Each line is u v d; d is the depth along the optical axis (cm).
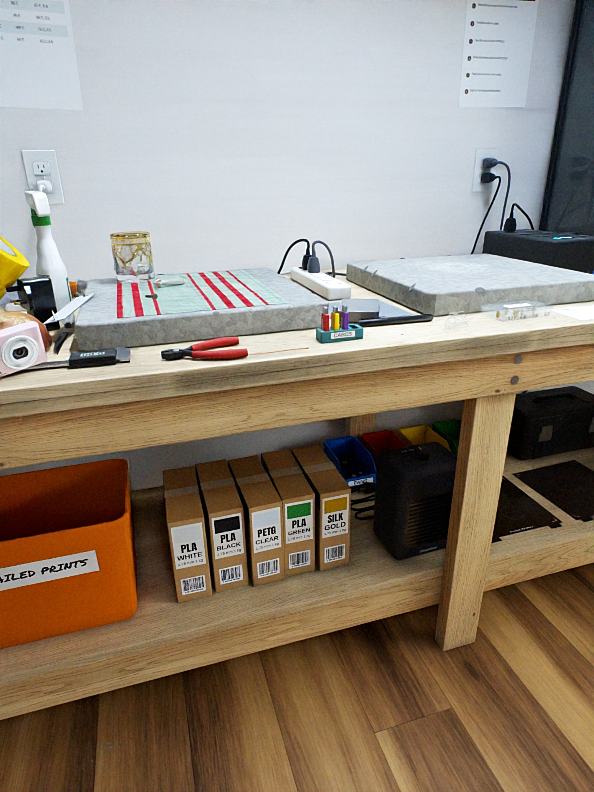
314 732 102.9
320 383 79.4
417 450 113.6
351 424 159.1
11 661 94.2
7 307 101.7
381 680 113.3
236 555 106.7
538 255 126.8
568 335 86.2
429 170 142.4
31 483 108.9
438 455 114.5
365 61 127.3
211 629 101.5
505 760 97.3
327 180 135.4
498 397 95.9
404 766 96.7
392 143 136.7
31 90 110.2
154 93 116.9
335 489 108.0
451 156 142.8
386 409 84.8
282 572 111.5
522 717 105.0
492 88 139.0
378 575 112.8
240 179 129.1
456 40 131.7
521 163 149.7
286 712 106.9
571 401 161.1
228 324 81.5
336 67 125.9
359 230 143.0
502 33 134.4
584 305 98.3
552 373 92.5
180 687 112.6
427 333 82.6
